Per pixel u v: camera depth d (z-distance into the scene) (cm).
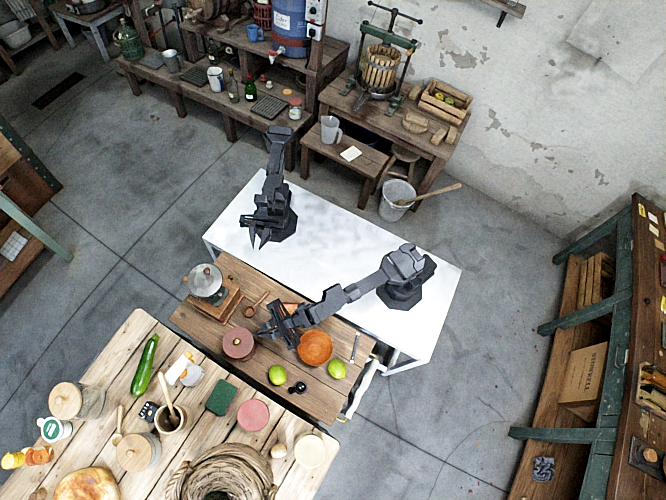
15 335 163.4
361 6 183.9
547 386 165.8
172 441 83.3
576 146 180.3
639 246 137.8
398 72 209.7
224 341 96.9
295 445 76.0
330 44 204.6
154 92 269.7
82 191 215.0
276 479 82.1
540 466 144.0
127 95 265.7
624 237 152.8
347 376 105.1
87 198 212.8
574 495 138.1
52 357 162.0
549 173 206.1
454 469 159.8
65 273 186.0
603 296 196.0
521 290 215.3
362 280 90.0
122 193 217.6
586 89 151.8
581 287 193.8
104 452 78.7
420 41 184.3
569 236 235.5
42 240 162.2
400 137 187.0
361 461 158.7
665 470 86.6
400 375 181.7
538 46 149.9
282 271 132.0
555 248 235.9
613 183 182.1
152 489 77.3
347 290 87.9
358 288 88.8
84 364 163.5
